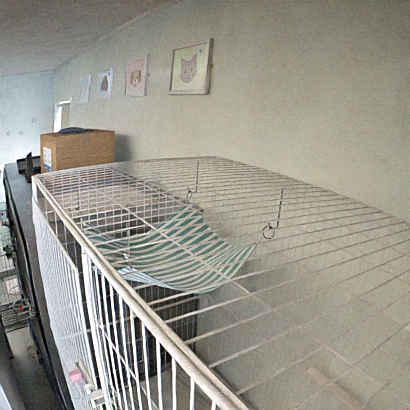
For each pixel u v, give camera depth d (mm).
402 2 450
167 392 1244
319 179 807
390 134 617
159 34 1182
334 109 707
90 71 1944
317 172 806
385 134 626
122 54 1498
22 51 1643
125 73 1476
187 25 1025
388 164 645
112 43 1577
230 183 1050
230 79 946
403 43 502
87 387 524
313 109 754
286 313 1026
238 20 833
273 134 883
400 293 704
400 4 457
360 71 614
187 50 1059
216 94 1018
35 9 890
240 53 877
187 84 1114
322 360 948
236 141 1008
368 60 586
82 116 2225
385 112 607
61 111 3024
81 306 445
